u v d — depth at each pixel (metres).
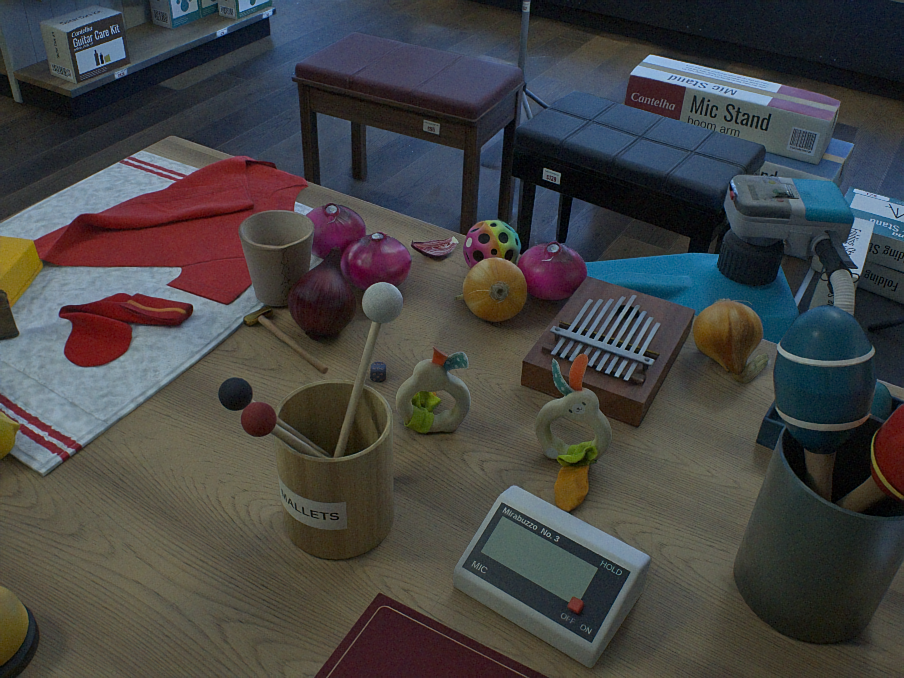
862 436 0.704
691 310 0.997
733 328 0.929
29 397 0.893
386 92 2.442
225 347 0.974
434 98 2.386
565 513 0.736
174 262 1.089
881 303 2.416
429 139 2.488
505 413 0.905
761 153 2.247
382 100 2.456
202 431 0.870
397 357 0.969
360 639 0.691
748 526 0.724
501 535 0.723
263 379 0.934
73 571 0.735
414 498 0.812
